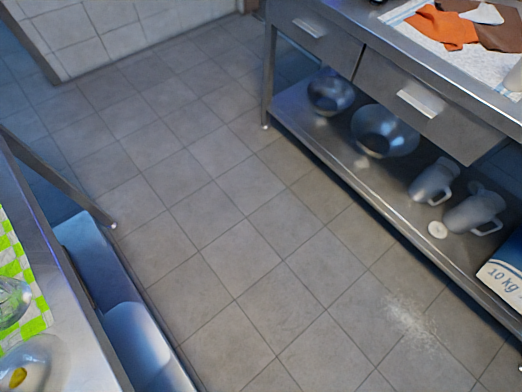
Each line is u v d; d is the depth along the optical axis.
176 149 1.658
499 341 1.227
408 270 1.360
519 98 0.675
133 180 1.550
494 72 0.718
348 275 1.341
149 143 1.673
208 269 1.334
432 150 1.460
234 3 2.293
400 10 0.841
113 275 1.114
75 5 1.642
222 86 1.919
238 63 2.037
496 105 0.667
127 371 0.963
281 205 1.505
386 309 1.273
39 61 1.723
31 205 0.516
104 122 1.739
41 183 1.524
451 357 1.191
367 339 1.213
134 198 1.498
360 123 1.458
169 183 1.548
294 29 1.000
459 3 0.859
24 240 0.479
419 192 1.337
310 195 1.539
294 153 1.669
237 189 1.543
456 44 0.747
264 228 1.441
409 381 1.145
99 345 0.410
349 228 1.455
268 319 1.239
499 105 0.668
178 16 2.072
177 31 2.151
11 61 1.971
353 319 1.249
